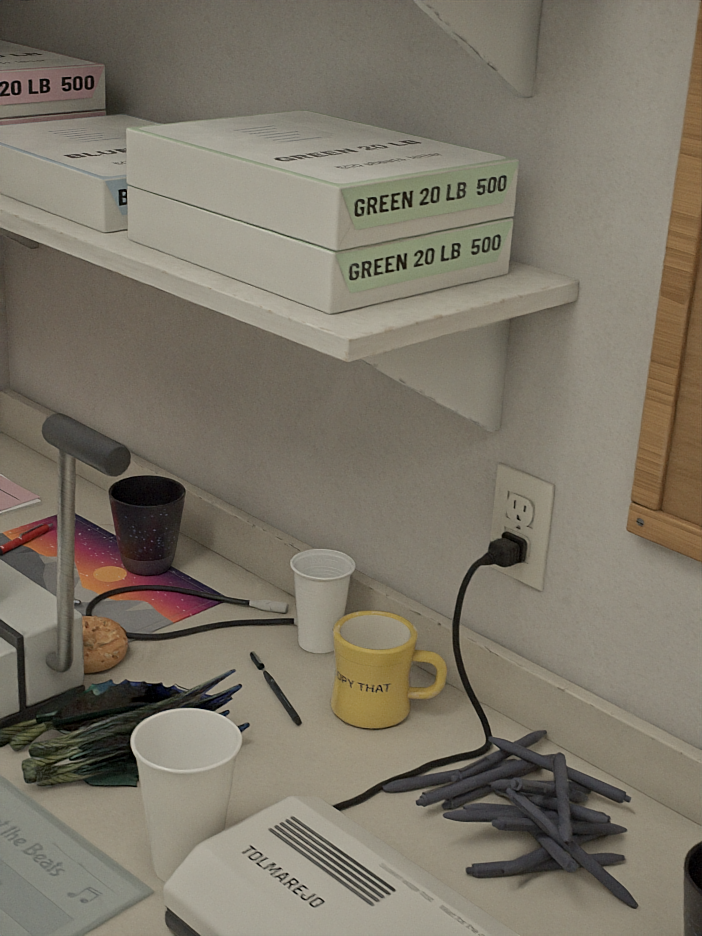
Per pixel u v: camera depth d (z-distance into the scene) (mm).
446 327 1165
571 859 1163
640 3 1164
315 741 1393
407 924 1062
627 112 1198
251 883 1095
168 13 1603
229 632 1577
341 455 1573
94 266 1835
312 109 1472
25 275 1963
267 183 1157
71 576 1322
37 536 1764
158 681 1478
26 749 1356
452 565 1487
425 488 1488
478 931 1059
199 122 1322
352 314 1144
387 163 1190
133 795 1299
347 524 1594
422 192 1164
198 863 1123
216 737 1202
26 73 1571
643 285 1229
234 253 1210
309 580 1502
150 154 1262
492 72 1227
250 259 1196
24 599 1410
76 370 1928
